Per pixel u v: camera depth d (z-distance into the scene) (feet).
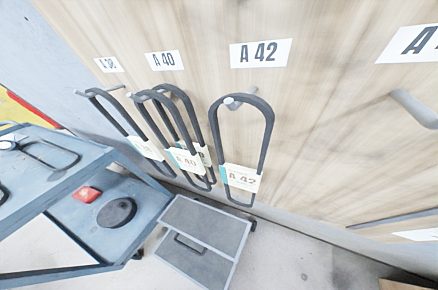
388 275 2.265
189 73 0.777
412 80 0.466
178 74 0.811
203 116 1.023
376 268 2.341
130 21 0.672
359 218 1.337
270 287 2.323
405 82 0.476
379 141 0.672
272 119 0.546
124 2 0.615
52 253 3.124
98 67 1.038
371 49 0.446
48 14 0.826
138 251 2.950
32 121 7.224
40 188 1.383
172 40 0.667
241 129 0.978
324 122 0.702
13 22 1.086
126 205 2.809
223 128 1.045
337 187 1.084
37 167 1.650
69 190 1.374
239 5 0.482
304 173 1.104
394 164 0.738
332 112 0.648
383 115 0.579
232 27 0.538
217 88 0.785
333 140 0.765
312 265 2.463
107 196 3.267
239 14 0.500
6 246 3.366
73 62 1.200
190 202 2.396
